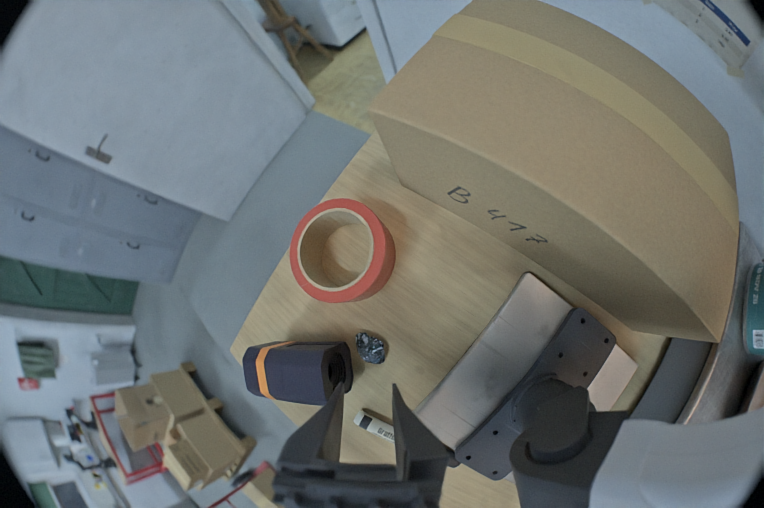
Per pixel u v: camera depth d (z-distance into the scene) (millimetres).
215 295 1405
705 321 70
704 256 78
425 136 147
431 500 75
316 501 73
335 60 1560
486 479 195
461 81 141
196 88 775
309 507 68
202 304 1427
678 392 104
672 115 95
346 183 299
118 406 713
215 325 1367
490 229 234
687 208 87
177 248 1495
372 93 1399
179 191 1027
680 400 95
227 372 1288
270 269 1325
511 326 214
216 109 940
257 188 1464
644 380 168
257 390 198
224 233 1473
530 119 126
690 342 121
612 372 174
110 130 515
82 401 929
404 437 110
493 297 238
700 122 83
